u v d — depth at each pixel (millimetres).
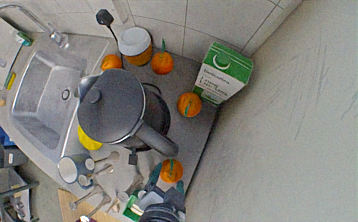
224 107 394
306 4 92
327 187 53
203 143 409
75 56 402
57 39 339
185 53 394
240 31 229
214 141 369
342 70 55
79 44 402
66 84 562
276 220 84
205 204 248
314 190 63
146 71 410
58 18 295
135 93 186
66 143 389
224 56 210
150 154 401
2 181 852
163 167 346
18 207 865
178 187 331
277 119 137
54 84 558
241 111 256
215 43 224
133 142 241
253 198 127
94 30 372
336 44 58
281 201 89
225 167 235
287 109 123
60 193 480
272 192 104
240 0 158
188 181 402
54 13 262
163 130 374
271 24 181
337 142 56
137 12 261
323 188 56
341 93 57
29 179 1198
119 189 392
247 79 224
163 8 234
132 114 184
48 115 551
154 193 219
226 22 221
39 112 547
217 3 183
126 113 183
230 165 219
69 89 561
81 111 181
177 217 200
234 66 224
